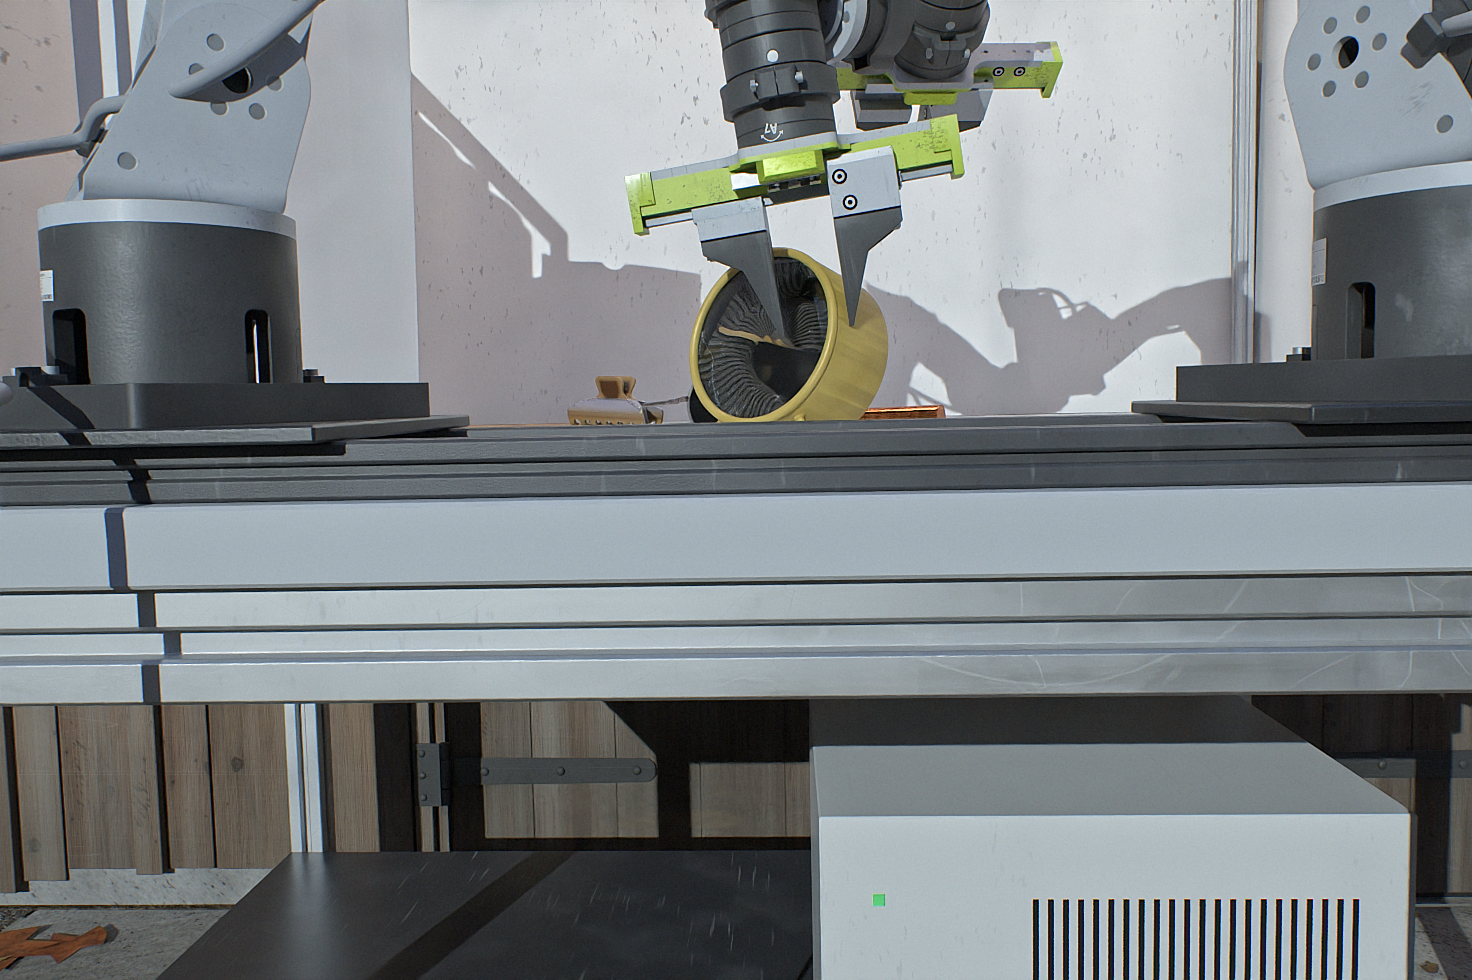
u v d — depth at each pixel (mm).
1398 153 425
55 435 378
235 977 1142
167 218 422
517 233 1472
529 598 388
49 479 398
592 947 1188
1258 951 764
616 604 387
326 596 391
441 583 379
